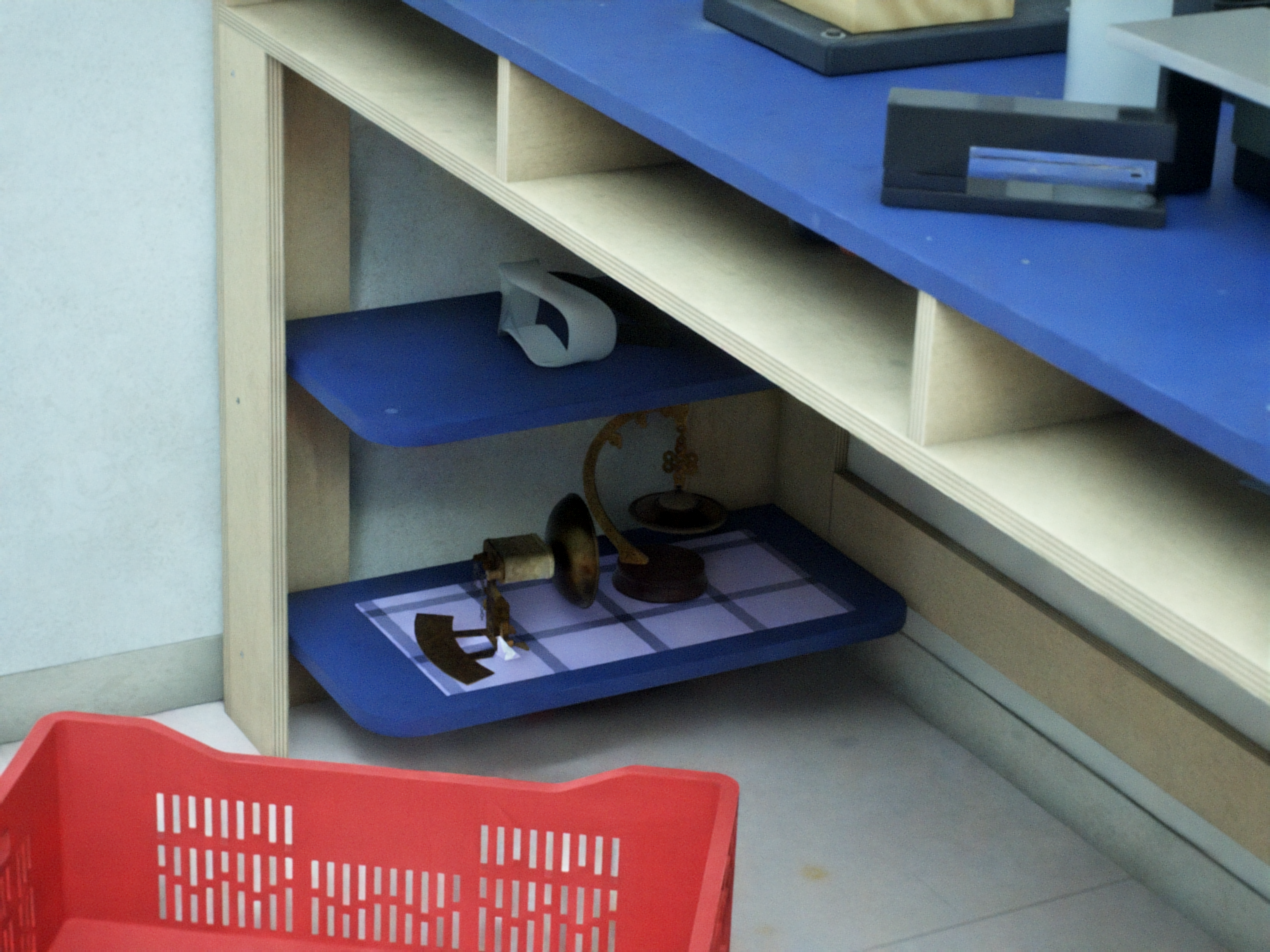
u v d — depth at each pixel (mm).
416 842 2498
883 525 2996
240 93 2650
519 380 2693
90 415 2806
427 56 2519
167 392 2837
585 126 2210
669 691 3048
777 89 2041
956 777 2903
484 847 2741
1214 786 2579
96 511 2847
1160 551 1622
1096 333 1608
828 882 2708
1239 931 2603
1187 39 1763
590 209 2145
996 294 1661
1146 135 1763
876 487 3036
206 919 2554
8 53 2635
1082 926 2655
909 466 1759
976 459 1734
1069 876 2735
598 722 2979
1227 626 1536
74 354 2775
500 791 2469
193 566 2922
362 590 2941
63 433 2799
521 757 2905
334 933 2543
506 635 2823
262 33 2579
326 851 2512
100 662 2903
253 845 2519
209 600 2945
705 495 3139
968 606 2881
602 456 3114
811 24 2112
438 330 2806
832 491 3079
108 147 2714
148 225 2763
